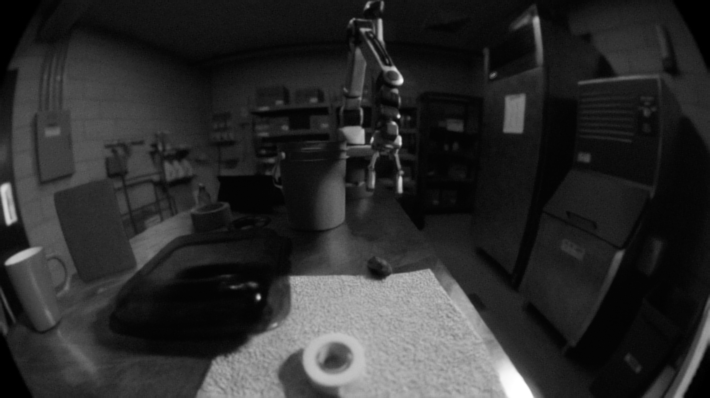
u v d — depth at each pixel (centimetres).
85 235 20.9
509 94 129.7
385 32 230.8
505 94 134.2
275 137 322.0
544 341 91.5
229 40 213.3
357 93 63.3
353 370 14.9
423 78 300.0
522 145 124.2
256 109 264.8
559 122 103.4
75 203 19.0
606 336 75.2
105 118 125.0
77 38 60.2
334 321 22.4
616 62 74.2
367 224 51.0
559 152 109.5
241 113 307.4
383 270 29.8
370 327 21.6
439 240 234.5
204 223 46.3
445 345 18.5
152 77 177.8
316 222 46.3
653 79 31.7
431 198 318.7
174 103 226.5
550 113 101.9
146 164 191.0
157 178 210.4
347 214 58.2
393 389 14.6
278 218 55.5
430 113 287.3
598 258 65.0
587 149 82.7
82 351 10.0
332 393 14.0
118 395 8.5
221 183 66.9
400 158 291.7
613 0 48.7
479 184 183.0
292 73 292.9
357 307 24.6
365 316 23.2
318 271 32.3
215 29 179.1
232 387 13.7
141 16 104.8
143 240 39.4
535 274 107.6
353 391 14.6
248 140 321.4
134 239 39.4
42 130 52.6
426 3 161.1
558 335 92.0
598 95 68.1
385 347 19.0
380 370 16.5
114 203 24.8
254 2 148.0
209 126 310.4
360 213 58.9
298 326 21.5
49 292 10.4
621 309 65.6
